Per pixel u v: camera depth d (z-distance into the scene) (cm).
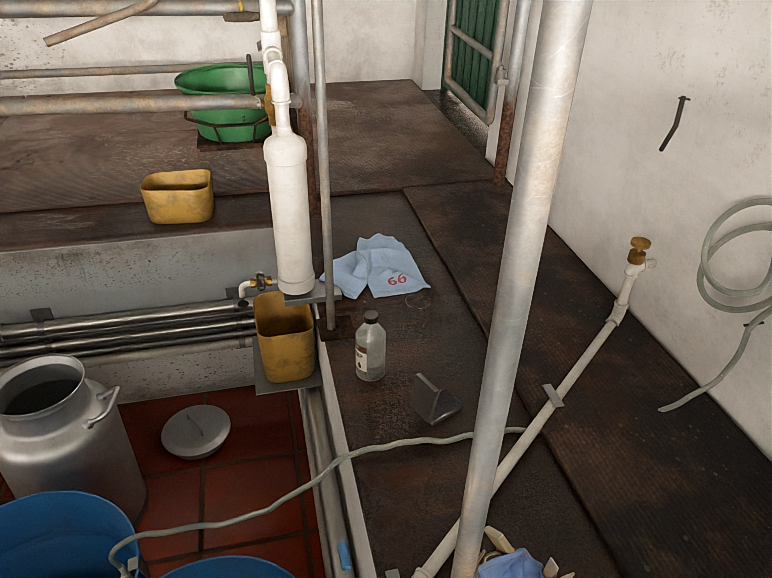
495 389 38.5
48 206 202.5
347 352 145.0
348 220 201.2
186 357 223.8
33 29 287.0
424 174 229.8
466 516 47.4
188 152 243.1
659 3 136.2
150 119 275.0
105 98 170.7
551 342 147.0
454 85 247.0
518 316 34.9
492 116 211.6
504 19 192.6
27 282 191.3
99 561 160.1
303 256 150.7
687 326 139.6
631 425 124.9
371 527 106.5
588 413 127.5
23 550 150.8
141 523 187.5
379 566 100.6
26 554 151.5
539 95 27.5
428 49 316.8
